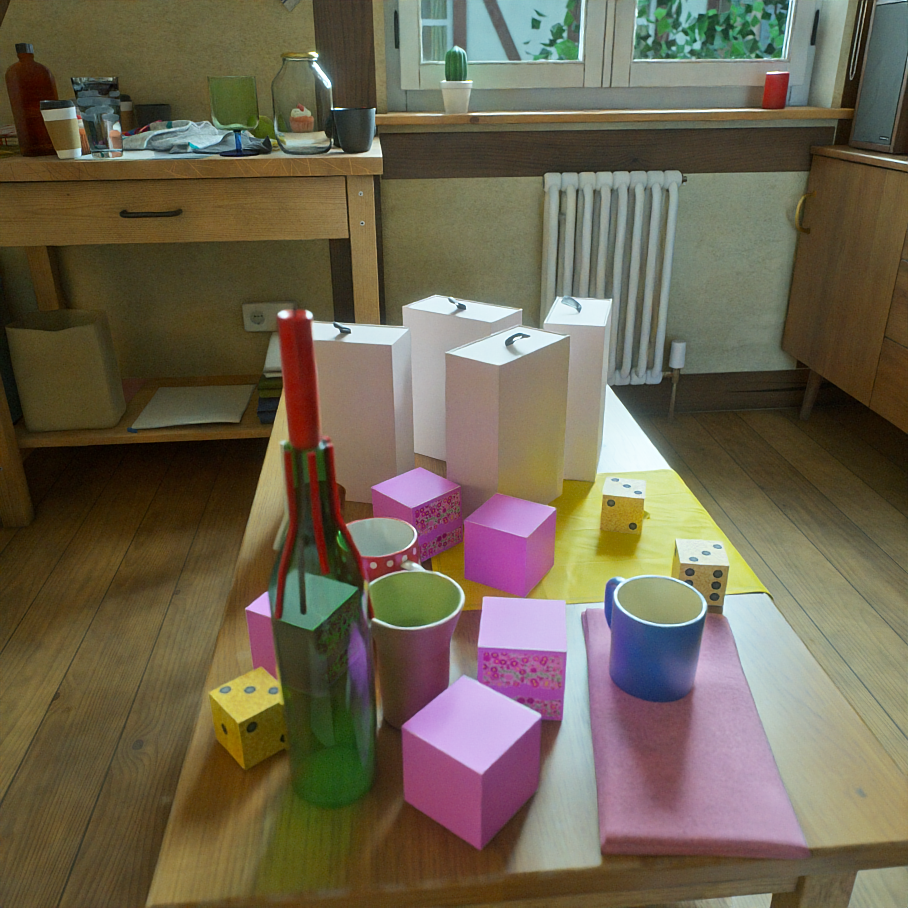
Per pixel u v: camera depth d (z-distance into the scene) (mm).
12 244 1733
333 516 589
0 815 1224
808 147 2322
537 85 2283
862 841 633
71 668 1524
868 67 2129
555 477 1120
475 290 2405
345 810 663
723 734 721
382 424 1078
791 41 2298
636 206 2226
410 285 2382
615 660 760
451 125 2216
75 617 1667
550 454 1094
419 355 1208
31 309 2314
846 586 1744
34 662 1541
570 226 2226
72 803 1243
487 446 1002
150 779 1284
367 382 1059
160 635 1611
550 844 633
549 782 688
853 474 2220
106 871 1137
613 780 674
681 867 619
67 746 1348
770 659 828
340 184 1743
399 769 702
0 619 1663
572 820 653
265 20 2075
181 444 2435
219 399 2197
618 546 1024
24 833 1195
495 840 637
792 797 672
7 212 1707
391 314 2412
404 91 2295
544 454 1081
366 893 600
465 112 2193
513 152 2257
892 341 1993
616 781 673
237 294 2348
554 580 957
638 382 2461
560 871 612
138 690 1469
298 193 1743
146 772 1297
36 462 2331
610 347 2381
